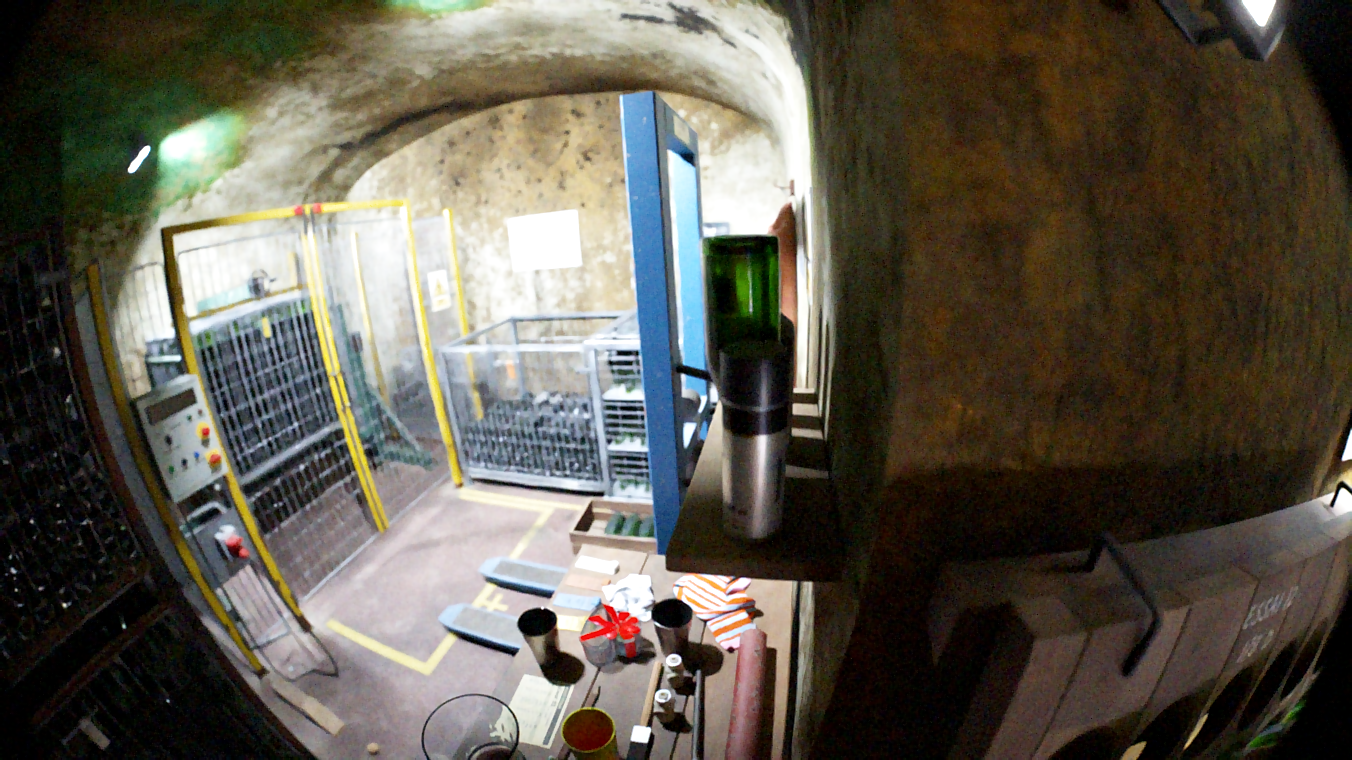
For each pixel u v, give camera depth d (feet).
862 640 1.243
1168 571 0.661
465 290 12.585
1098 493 0.878
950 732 1.292
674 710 2.194
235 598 6.026
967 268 0.836
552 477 9.842
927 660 1.191
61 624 1.130
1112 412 0.810
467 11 4.629
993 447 0.935
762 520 1.482
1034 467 0.915
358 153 10.561
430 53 6.197
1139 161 0.605
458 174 11.409
